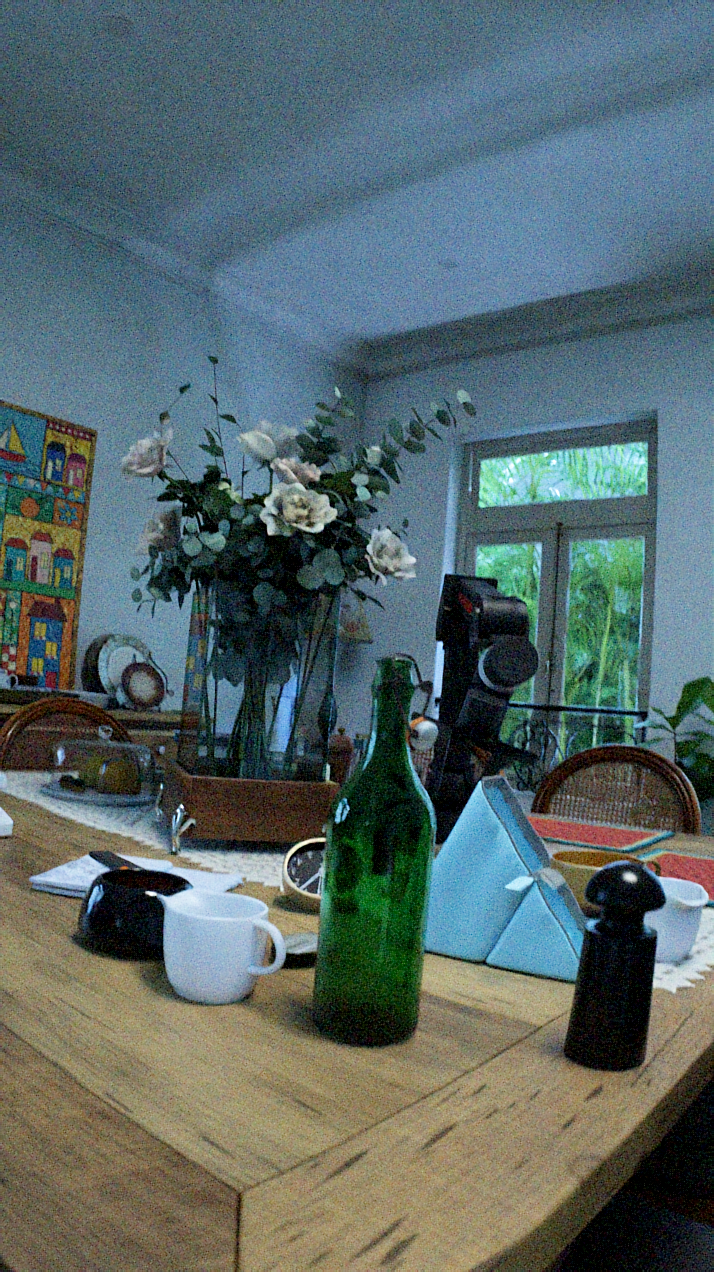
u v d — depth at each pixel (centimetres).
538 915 71.0
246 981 59.5
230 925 58.6
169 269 370.8
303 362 450.9
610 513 397.9
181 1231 29.9
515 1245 30.6
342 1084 47.0
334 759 164.7
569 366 407.6
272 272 389.6
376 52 230.6
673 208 299.1
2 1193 30.2
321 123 270.6
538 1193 35.0
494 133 268.1
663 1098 46.1
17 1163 32.9
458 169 293.0
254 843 126.0
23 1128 36.4
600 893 52.7
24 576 312.4
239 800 115.8
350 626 417.8
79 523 334.2
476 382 443.6
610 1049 50.3
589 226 322.3
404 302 412.7
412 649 447.9
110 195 322.5
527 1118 43.3
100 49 229.8
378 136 276.4
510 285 383.2
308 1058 50.5
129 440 361.2
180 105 261.7
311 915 87.2
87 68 239.3
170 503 380.4
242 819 115.8
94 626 348.1
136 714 311.5
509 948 72.0
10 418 309.8
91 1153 35.2
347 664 475.6
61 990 56.9
